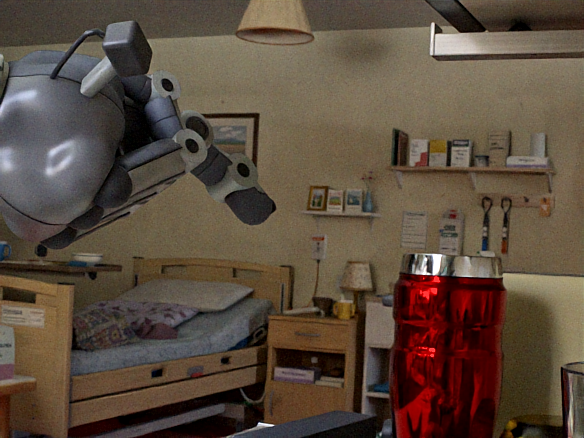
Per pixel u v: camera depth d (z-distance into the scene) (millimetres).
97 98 537
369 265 5569
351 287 5367
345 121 5659
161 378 4410
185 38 6089
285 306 5631
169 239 6075
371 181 5584
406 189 5502
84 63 567
